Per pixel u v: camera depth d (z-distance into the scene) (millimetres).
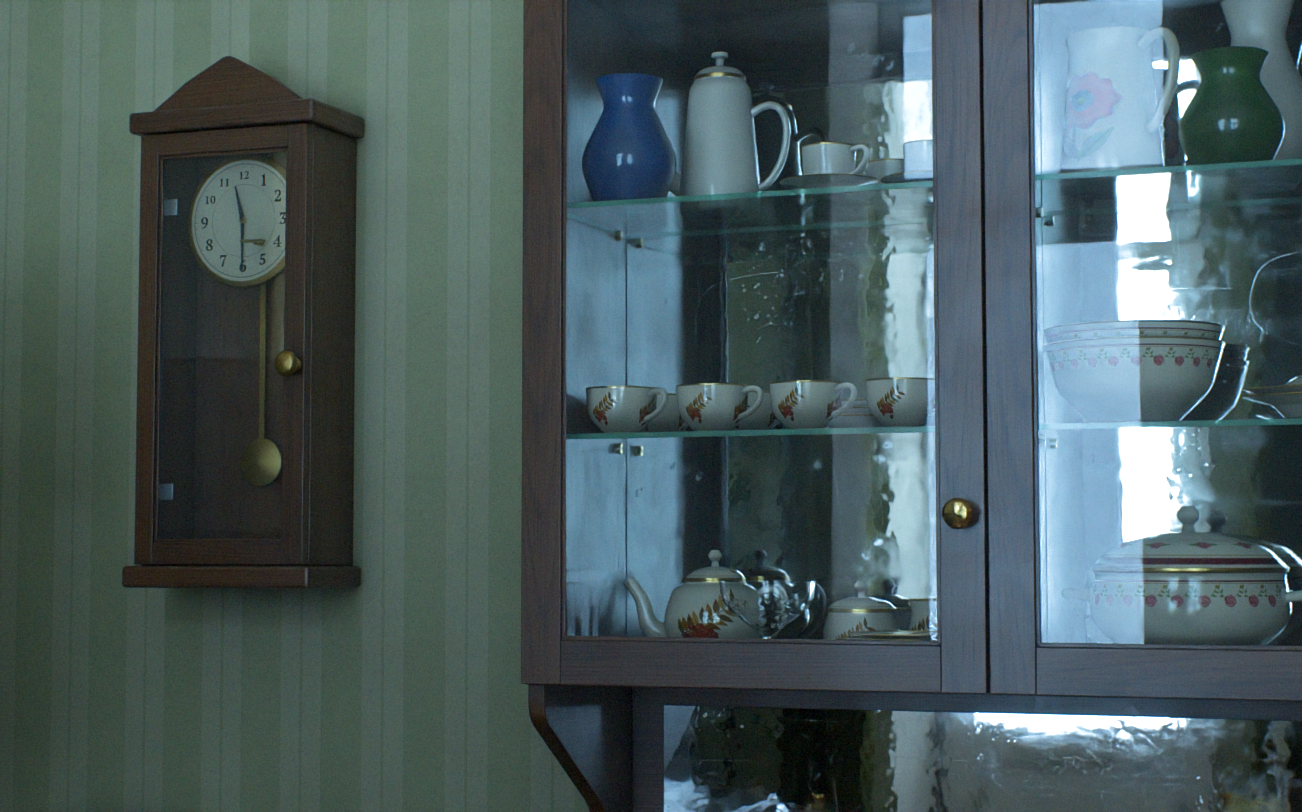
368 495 3137
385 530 3124
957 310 2513
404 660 3100
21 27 3400
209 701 3206
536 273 2701
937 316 2525
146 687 3244
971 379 2502
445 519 3092
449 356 3106
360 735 3116
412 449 3117
